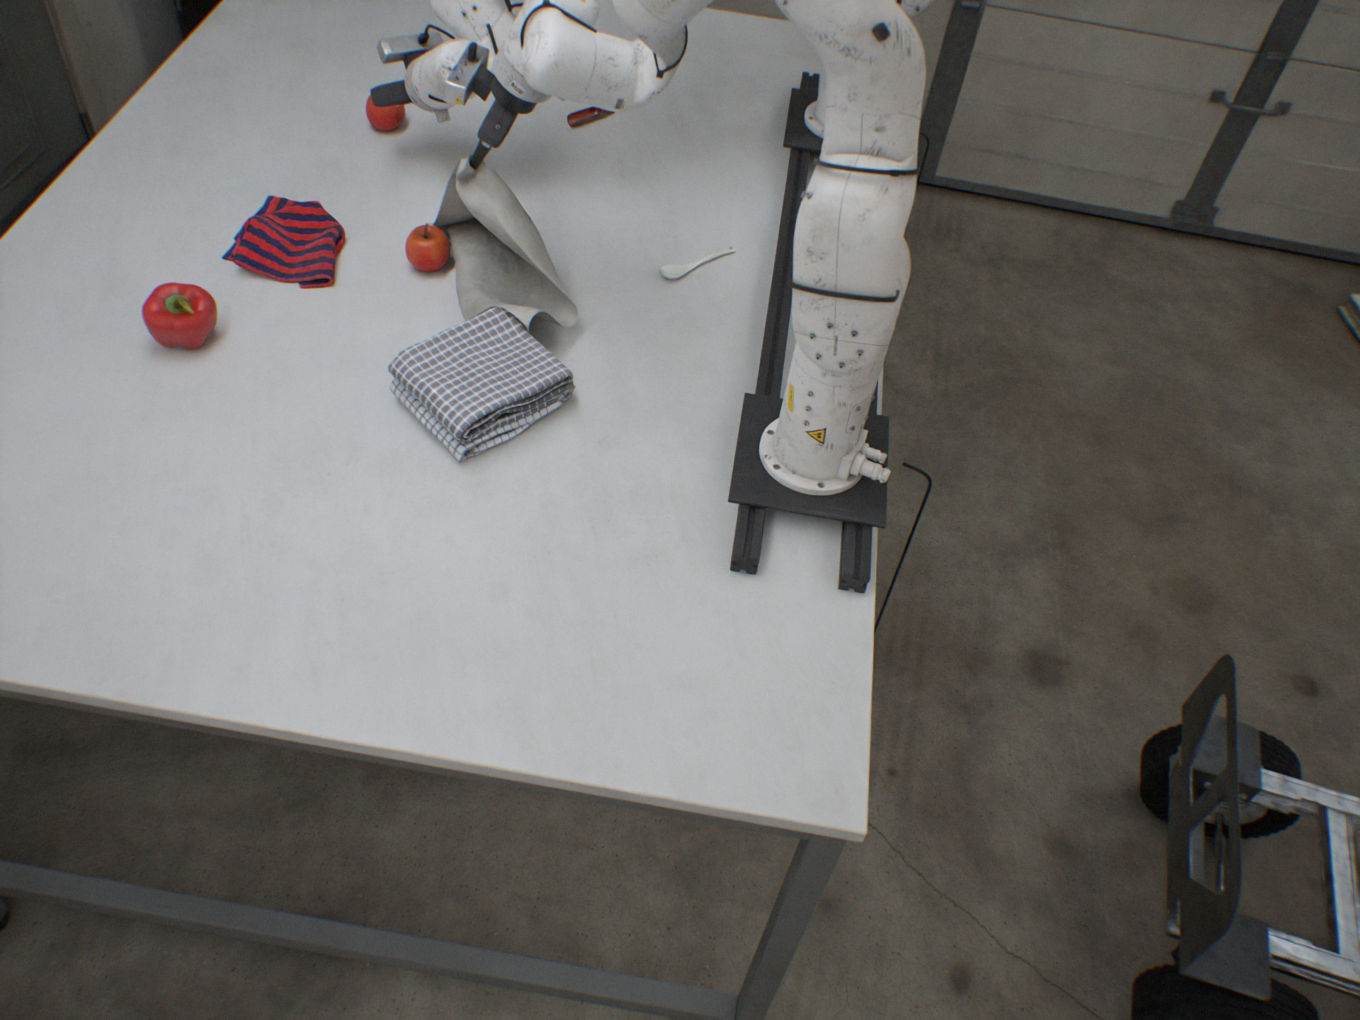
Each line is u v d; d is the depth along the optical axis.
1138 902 1.924
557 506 1.296
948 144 3.218
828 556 1.283
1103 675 2.228
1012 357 2.849
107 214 1.573
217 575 1.191
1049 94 3.060
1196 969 1.571
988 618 2.296
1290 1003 1.589
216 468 1.288
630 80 1.211
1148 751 1.963
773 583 1.251
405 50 1.582
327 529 1.244
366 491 1.285
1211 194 3.177
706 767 1.095
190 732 1.973
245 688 1.106
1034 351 2.873
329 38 1.946
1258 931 1.615
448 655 1.152
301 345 1.434
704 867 1.895
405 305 1.503
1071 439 2.669
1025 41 2.970
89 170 1.636
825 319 1.043
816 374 1.188
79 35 2.573
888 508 2.471
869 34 0.912
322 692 1.111
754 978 1.405
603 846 1.904
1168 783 1.922
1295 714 2.208
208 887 1.800
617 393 1.428
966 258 3.112
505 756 1.083
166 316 1.356
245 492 1.268
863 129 0.983
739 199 1.737
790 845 1.935
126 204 1.592
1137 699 2.198
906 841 1.959
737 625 1.209
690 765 1.095
